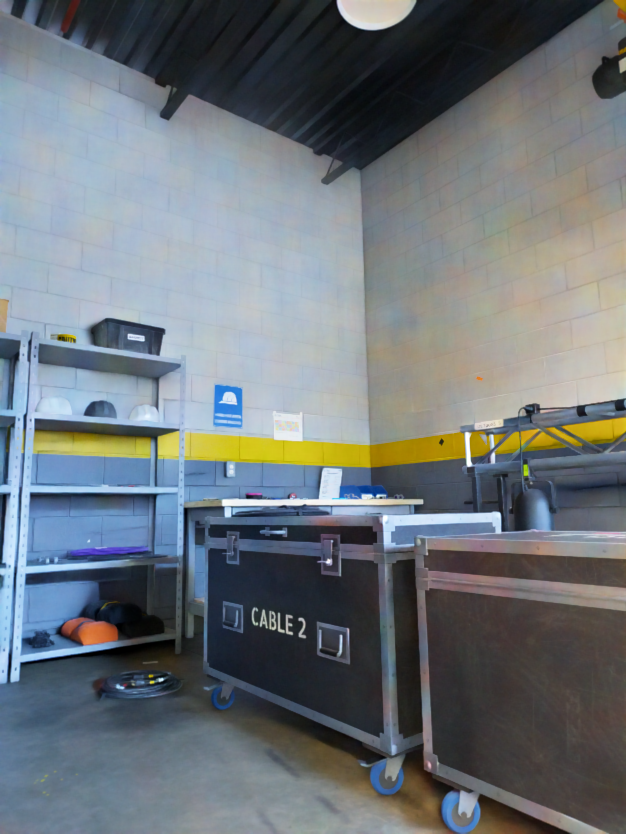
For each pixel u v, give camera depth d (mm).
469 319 4542
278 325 4884
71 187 3990
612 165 3740
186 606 3987
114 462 3902
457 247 4698
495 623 1413
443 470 4619
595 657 1219
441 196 4882
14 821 1603
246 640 2284
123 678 2932
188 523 4070
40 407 3404
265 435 4653
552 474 3886
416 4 3909
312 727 2263
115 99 4280
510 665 1372
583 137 3914
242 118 4964
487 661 1422
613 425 3596
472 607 1469
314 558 1990
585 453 3066
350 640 1814
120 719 2390
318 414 5007
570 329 3872
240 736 2185
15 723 2366
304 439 4880
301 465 4824
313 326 5113
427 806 1643
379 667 1706
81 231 3988
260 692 2175
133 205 4247
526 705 1332
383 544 1732
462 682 1474
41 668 3220
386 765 1710
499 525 2073
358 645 1784
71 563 3249
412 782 1790
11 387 3587
